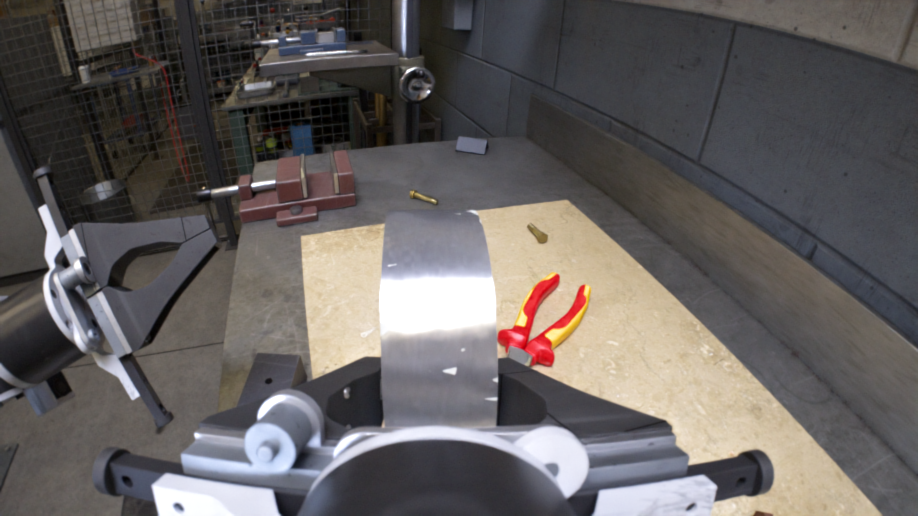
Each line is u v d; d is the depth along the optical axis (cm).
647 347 39.8
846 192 33.1
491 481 5.5
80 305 18.6
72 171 187.1
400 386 14.2
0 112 121.3
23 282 166.9
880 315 29.5
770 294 41.4
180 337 150.9
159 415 20.7
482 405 14.6
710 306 45.5
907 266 27.9
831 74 31.7
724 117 46.3
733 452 29.4
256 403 11.1
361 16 321.8
